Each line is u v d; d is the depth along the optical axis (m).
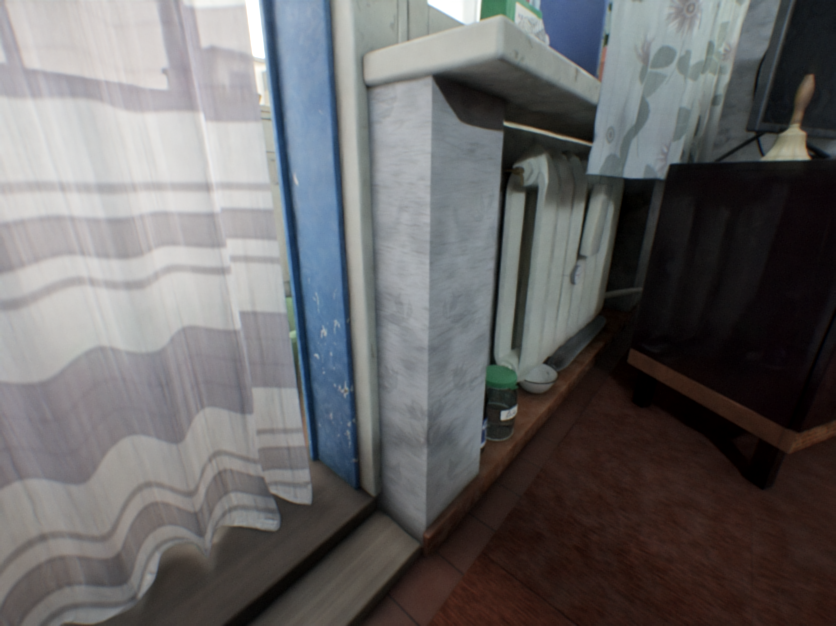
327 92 0.511
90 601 0.521
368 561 0.640
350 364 0.654
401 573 0.640
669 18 0.733
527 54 0.405
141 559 0.571
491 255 0.638
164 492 0.600
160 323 0.523
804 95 0.718
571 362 1.306
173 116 0.496
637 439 0.991
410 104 0.465
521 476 0.866
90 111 0.422
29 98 0.426
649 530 0.734
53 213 0.466
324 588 0.597
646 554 0.686
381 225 0.554
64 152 0.437
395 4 0.512
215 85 0.568
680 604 0.606
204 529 0.598
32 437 0.461
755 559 0.681
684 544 0.707
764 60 0.764
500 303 0.938
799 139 0.732
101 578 0.521
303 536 0.648
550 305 0.967
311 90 0.533
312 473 0.785
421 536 0.687
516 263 0.914
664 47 0.749
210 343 0.603
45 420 0.448
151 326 0.505
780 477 0.873
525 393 1.112
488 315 0.679
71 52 0.403
